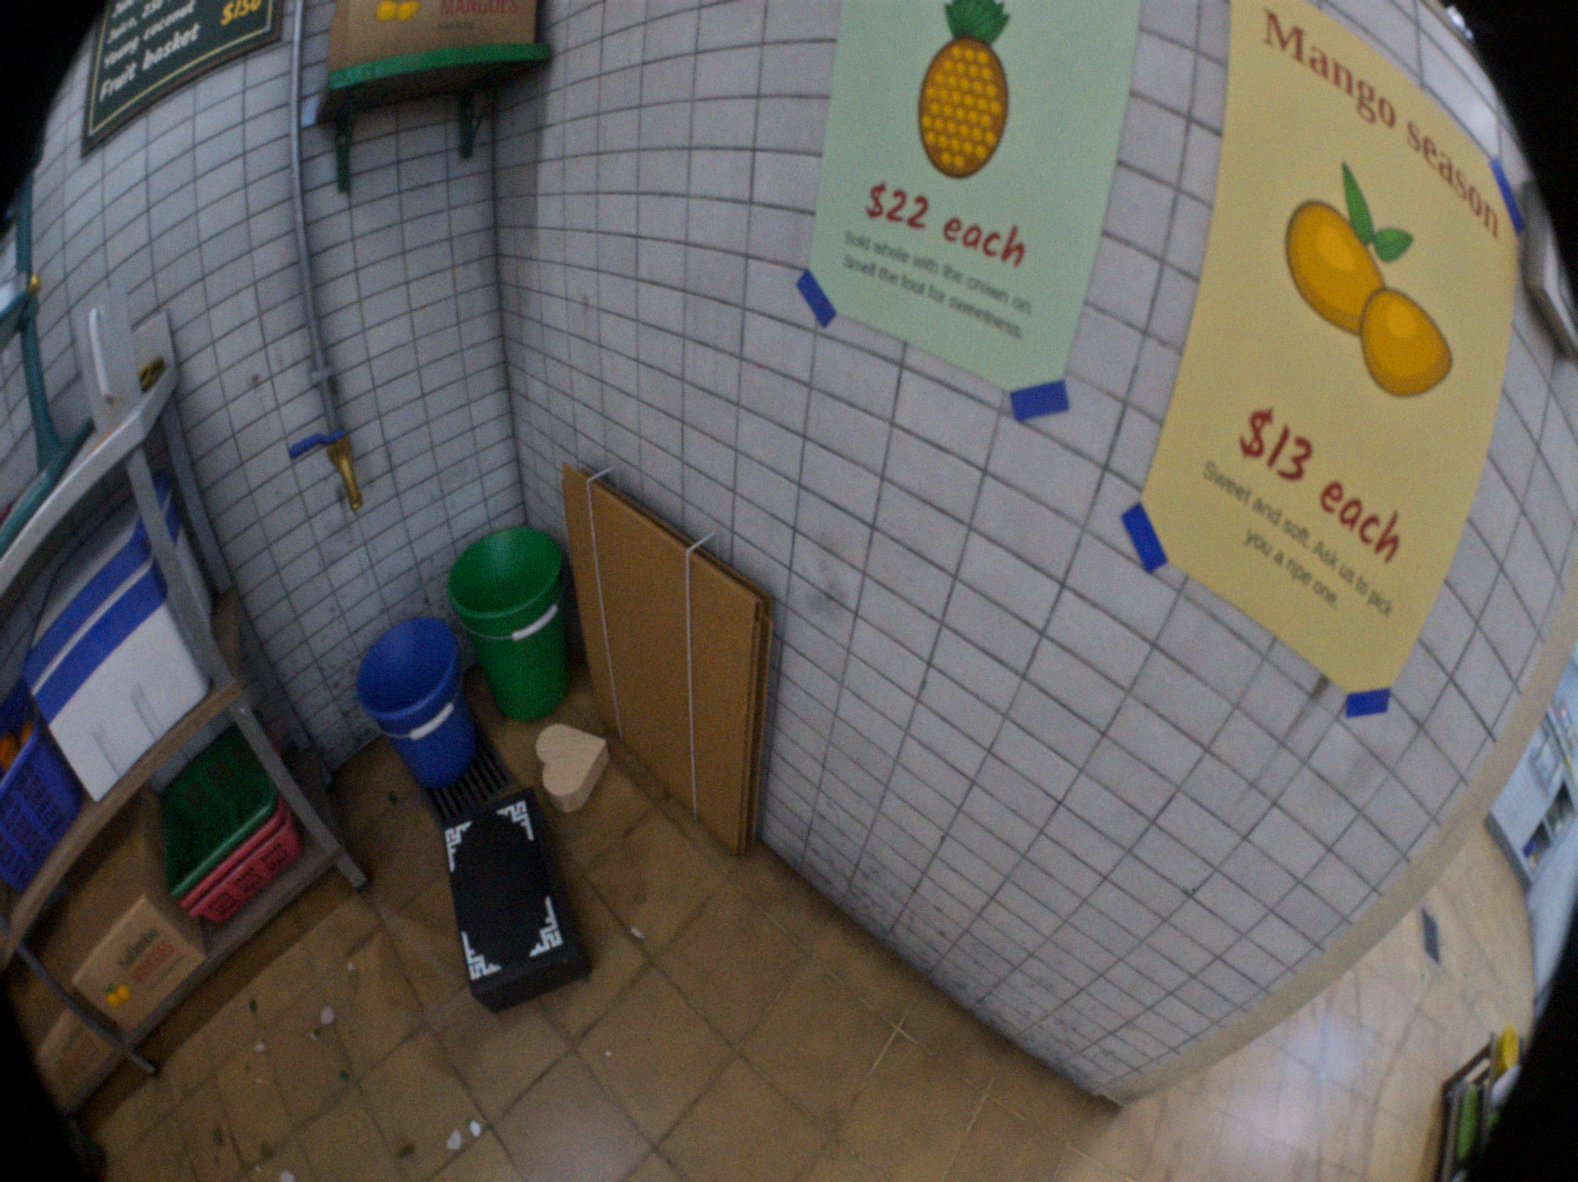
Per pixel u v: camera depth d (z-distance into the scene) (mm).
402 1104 527
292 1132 387
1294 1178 346
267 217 437
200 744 582
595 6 463
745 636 663
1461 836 143
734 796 862
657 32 438
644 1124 619
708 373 615
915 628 561
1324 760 279
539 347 859
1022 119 289
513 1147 544
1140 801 439
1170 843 425
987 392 410
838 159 399
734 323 558
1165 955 466
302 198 464
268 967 571
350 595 853
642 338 667
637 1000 760
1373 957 633
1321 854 292
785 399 556
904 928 804
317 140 448
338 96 357
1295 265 194
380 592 916
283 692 758
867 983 819
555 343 818
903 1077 704
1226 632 330
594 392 792
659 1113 636
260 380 545
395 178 607
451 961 729
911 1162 602
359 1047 561
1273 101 150
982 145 319
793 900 920
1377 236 129
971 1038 747
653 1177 562
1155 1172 506
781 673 748
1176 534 338
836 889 893
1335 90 103
